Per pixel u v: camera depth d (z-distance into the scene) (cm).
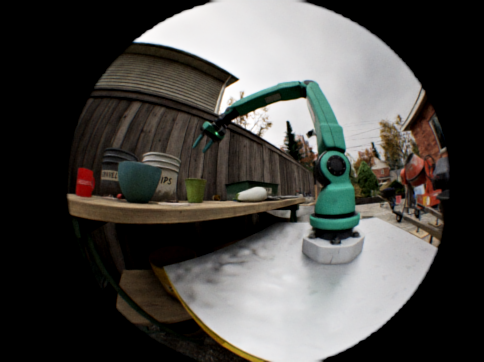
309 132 69.2
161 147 60.8
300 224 49.9
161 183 37.9
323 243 17.7
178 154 72.8
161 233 54.1
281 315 5.7
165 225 58.2
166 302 13.7
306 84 24.6
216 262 18.9
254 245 29.7
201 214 24.3
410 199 61.4
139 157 46.0
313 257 17.9
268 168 168.7
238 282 13.0
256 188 51.2
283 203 57.1
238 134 129.0
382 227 19.3
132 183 16.2
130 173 15.4
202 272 14.3
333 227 17.1
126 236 29.7
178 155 72.8
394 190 159.7
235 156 122.3
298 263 17.9
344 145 19.2
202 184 45.2
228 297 9.1
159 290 18.5
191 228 74.7
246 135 138.1
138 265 28.6
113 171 17.7
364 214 221.5
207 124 35.6
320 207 21.5
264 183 90.0
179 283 9.2
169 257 36.1
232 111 36.4
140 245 32.4
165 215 17.3
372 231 20.5
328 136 20.9
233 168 118.4
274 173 184.3
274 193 100.5
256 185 82.8
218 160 104.1
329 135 20.8
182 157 75.7
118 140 28.2
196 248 73.5
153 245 46.0
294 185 250.1
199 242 77.2
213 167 99.3
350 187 18.0
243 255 23.3
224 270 16.3
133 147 40.9
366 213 224.4
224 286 11.5
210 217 26.1
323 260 15.7
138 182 17.9
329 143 20.7
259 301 8.6
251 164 142.1
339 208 17.9
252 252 25.1
